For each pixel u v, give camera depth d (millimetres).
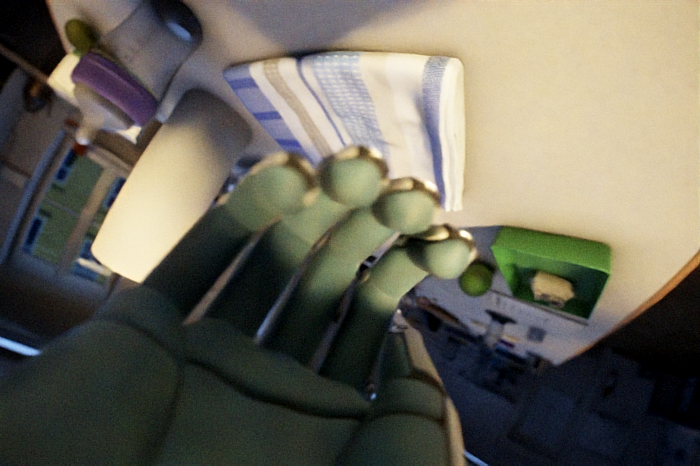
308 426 53
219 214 68
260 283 74
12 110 1174
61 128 1639
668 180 102
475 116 163
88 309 2053
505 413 3819
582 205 174
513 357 3695
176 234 325
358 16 134
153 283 57
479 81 137
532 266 323
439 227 64
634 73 75
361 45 155
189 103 313
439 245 62
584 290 294
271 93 232
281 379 57
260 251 78
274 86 216
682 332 1479
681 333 1504
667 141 86
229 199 68
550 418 3456
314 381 63
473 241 61
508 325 855
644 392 2498
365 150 51
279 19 160
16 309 1591
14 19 807
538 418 3582
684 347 1644
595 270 238
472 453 3813
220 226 67
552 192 184
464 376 4565
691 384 1803
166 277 58
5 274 1506
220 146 335
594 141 122
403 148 221
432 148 192
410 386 59
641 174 115
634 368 2766
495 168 200
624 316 288
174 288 58
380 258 91
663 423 1889
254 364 56
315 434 52
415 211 58
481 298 672
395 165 248
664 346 1955
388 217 62
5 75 918
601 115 106
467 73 136
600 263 186
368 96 180
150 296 52
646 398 2435
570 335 547
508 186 211
